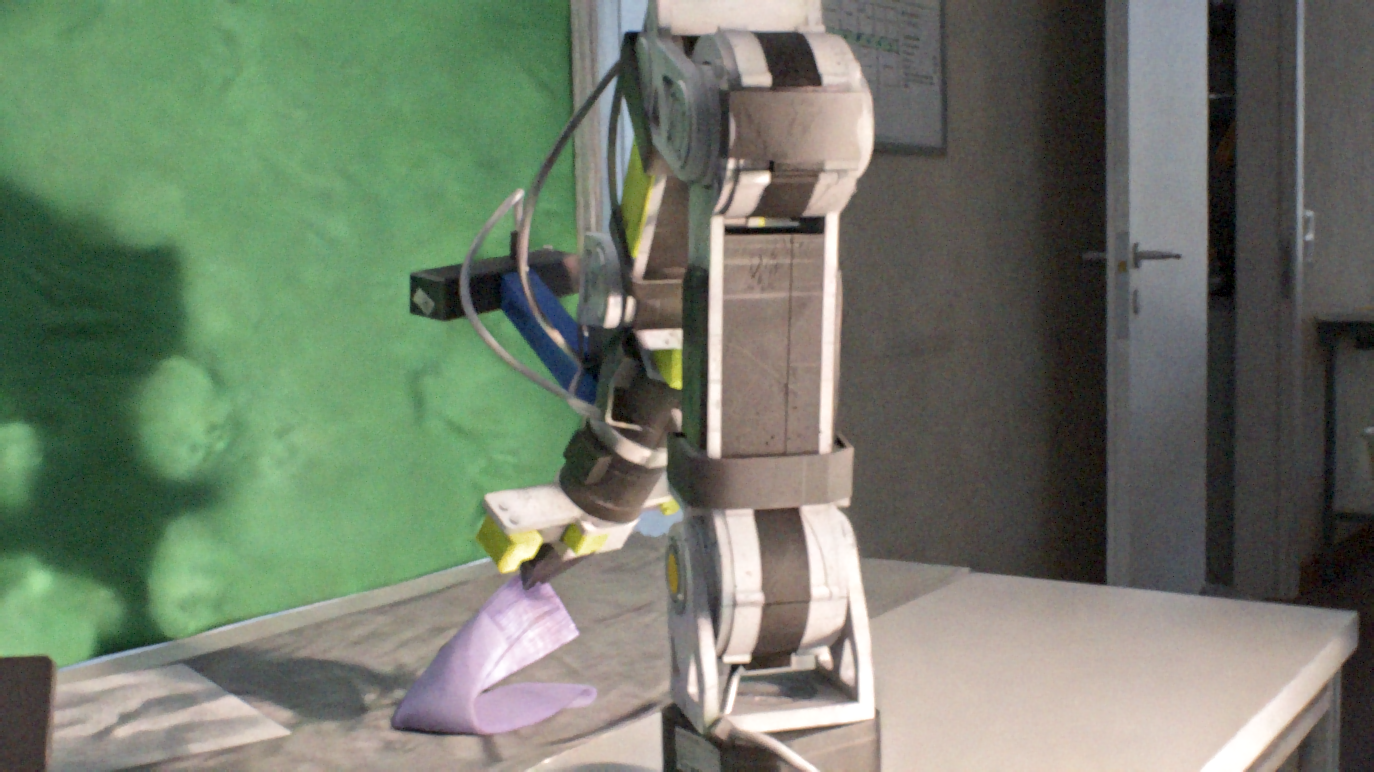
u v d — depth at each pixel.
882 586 1.312
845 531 0.690
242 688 1.040
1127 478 2.964
